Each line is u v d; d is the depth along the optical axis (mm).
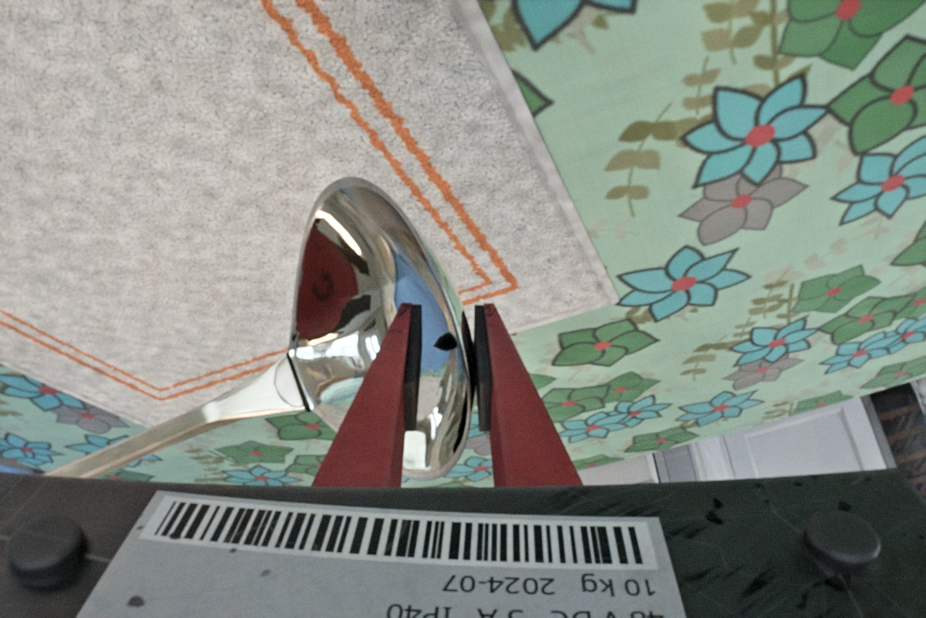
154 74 247
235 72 253
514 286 408
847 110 310
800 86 294
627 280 424
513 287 409
